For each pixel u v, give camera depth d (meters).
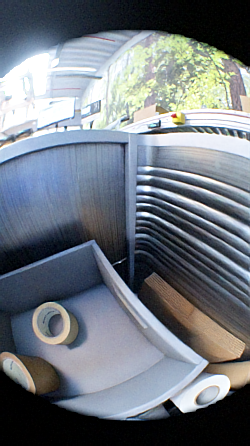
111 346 0.147
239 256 0.148
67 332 0.131
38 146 0.112
